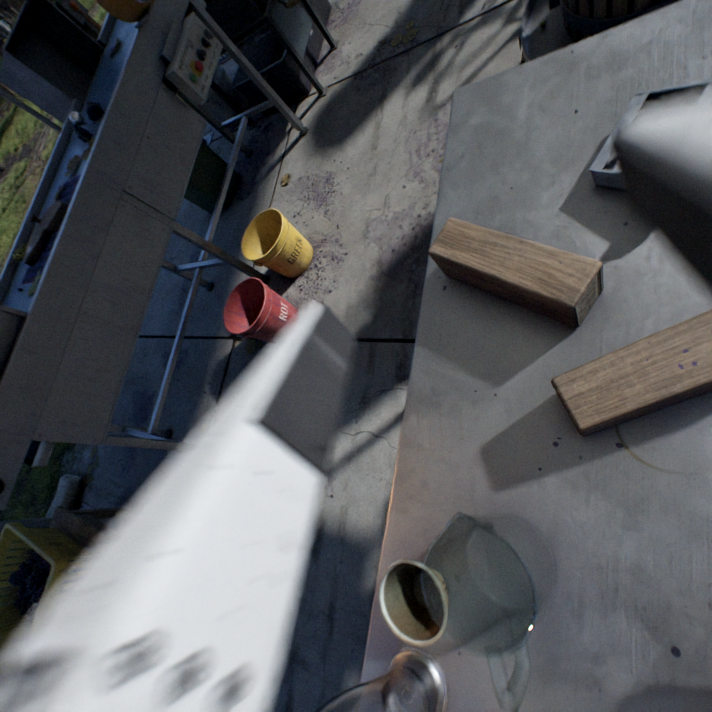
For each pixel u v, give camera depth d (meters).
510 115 0.581
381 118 2.050
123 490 2.368
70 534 1.748
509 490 0.436
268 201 2.406
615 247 0.448
